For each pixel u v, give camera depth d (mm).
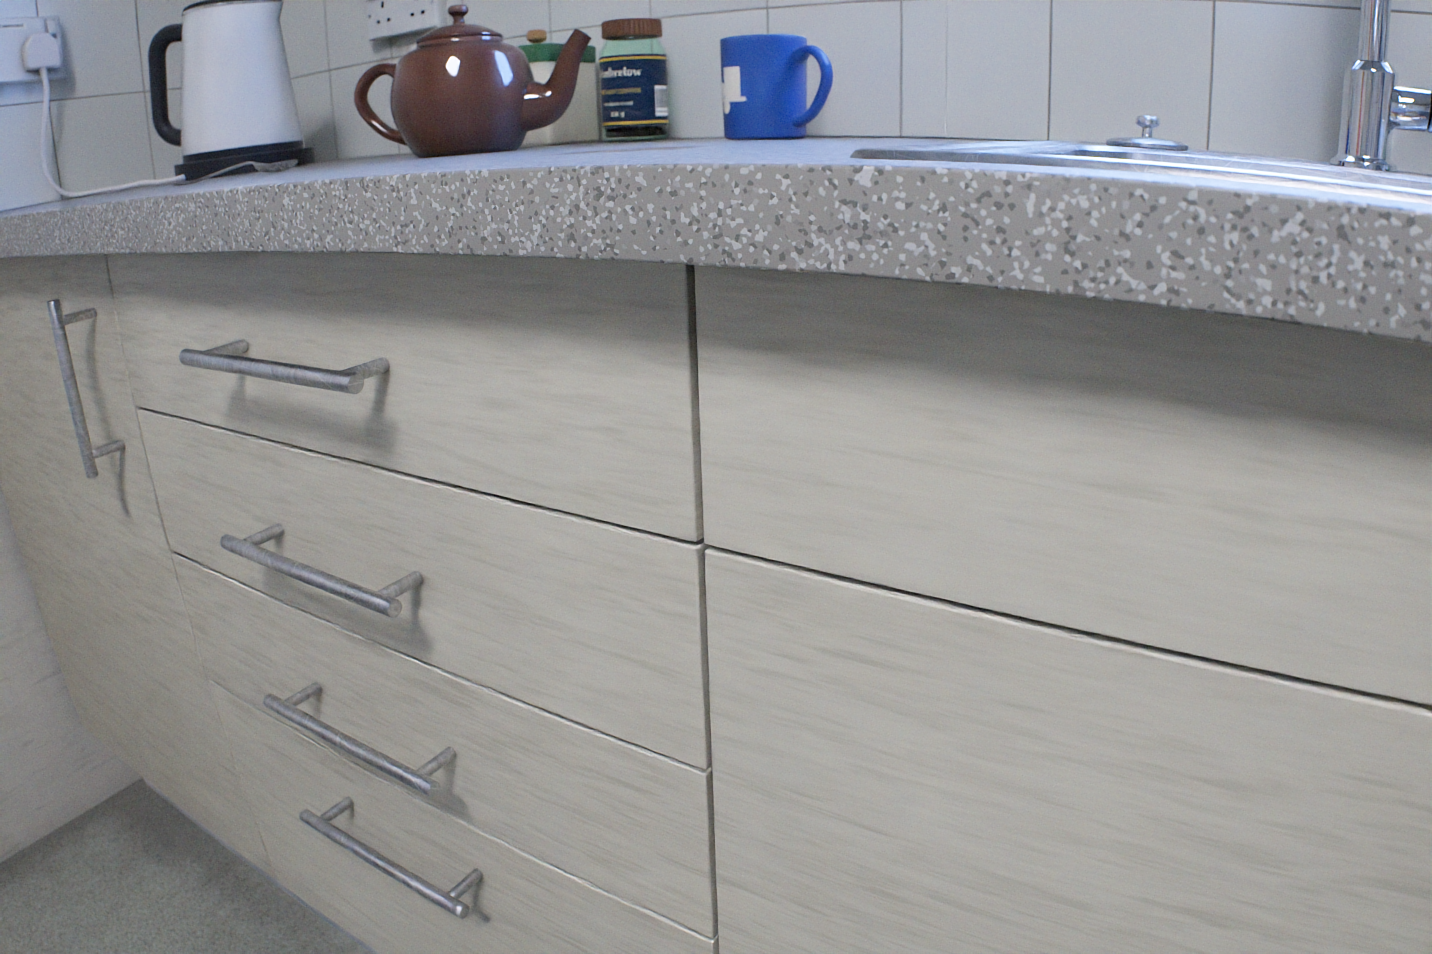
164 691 946
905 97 879
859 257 323
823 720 457
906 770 440
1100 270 281
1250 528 319
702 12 955
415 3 1125
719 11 945
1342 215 236
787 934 529
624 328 438
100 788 1281
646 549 479
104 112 1114
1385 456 284
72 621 1069
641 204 362
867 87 895
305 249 483
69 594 1038
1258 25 687
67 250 654
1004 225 293
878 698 435
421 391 530
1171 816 373
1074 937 421
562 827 609
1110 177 270
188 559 790
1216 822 362
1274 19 678
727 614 465
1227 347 303
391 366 537
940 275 310
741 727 488
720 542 452
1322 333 283
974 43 824
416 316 511
